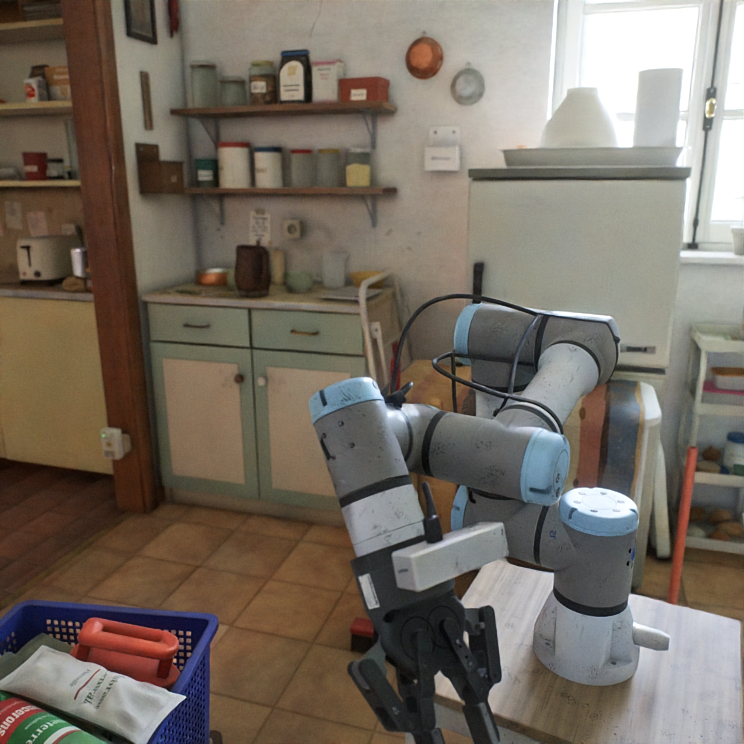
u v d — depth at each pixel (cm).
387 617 51.4
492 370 77.2
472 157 247.1
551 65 232.2
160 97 257.0
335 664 183.9
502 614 92.9
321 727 162.5
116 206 236.3
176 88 266.3
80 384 269.8
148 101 248.8
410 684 52.1
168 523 260.6
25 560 235.0
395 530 52.5
